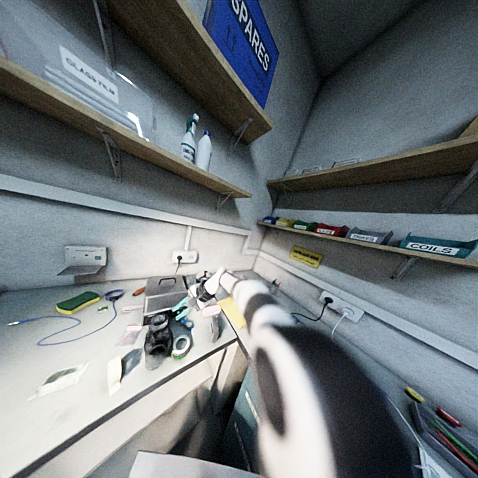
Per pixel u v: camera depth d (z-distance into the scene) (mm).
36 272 534
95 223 563
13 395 305
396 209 618
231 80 479
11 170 435
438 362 531
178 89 560
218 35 429
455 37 591
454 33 595
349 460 59
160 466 337
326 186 812
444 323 523
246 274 1192
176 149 621
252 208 1033
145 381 349
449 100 569
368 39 772
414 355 566
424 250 458
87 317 471
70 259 543
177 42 430
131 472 326
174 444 642
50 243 522
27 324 424
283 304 860
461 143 414
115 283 659
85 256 562
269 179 1020
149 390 346
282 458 73
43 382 323
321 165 886
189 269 911
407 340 577
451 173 528
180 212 732
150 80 513
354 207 727
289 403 71
